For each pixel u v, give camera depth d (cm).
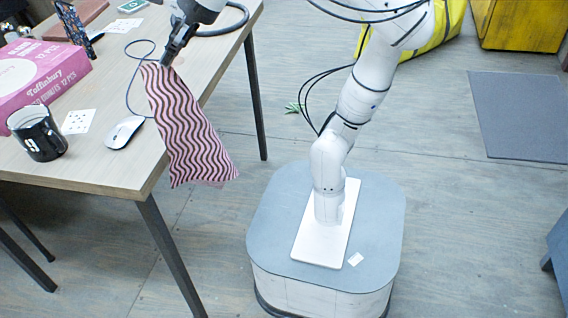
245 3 135.9
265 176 179.2
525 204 161.6
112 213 167.7
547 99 209.8
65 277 146.8
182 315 134.4
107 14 134.2
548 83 220.3
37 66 97.4
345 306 113.4
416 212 161.1
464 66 237.3
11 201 175.0
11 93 89.2
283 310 127.7
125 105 95.8
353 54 252.9
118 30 124.8
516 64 236.5
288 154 189.0
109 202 172.1
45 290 141.7
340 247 115.4
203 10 66.8
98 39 121.3
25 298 141.4
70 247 156.2
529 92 215.0
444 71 234.4
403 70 237.0
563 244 120.1
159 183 179.0
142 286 143.0
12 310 138.4
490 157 181.0
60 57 100.1
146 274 146.2
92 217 166.6
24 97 90.7
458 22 247.5
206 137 88.7
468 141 190.0
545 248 146.7
